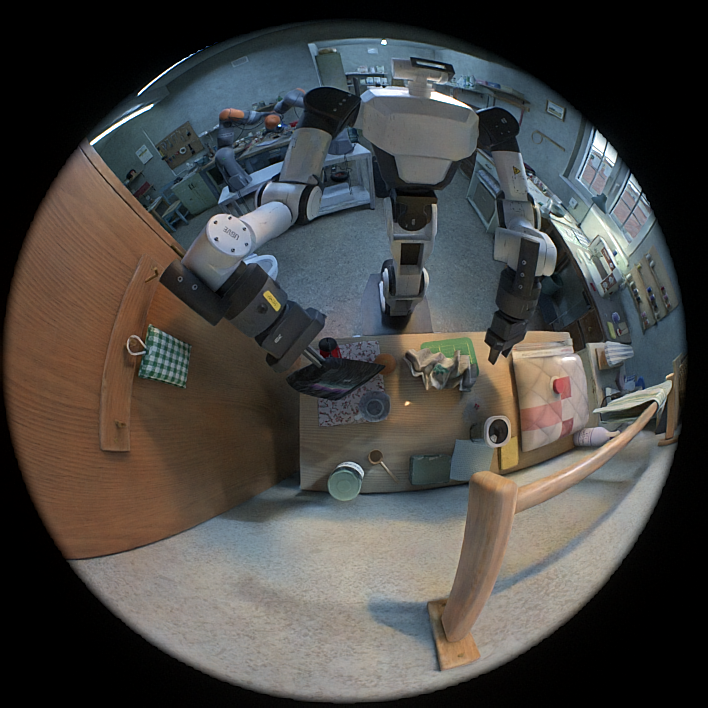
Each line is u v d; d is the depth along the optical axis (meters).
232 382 0.459
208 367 0.378
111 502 0.107
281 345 0.316
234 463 0.422
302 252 1.829
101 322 0.142
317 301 1.653
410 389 0.606
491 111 0.142
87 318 0.118
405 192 0.482
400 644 0.055
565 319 1.256
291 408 0.817
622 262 0.384
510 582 0.091
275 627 0.077
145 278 0.204
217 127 1.185
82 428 0.100
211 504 0.311
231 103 0.931
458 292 1.513
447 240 1.666
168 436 0.254
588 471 0.071
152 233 0.203
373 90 0.195
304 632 0.077
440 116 0.190
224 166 1.030
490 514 0.079
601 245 0.449
